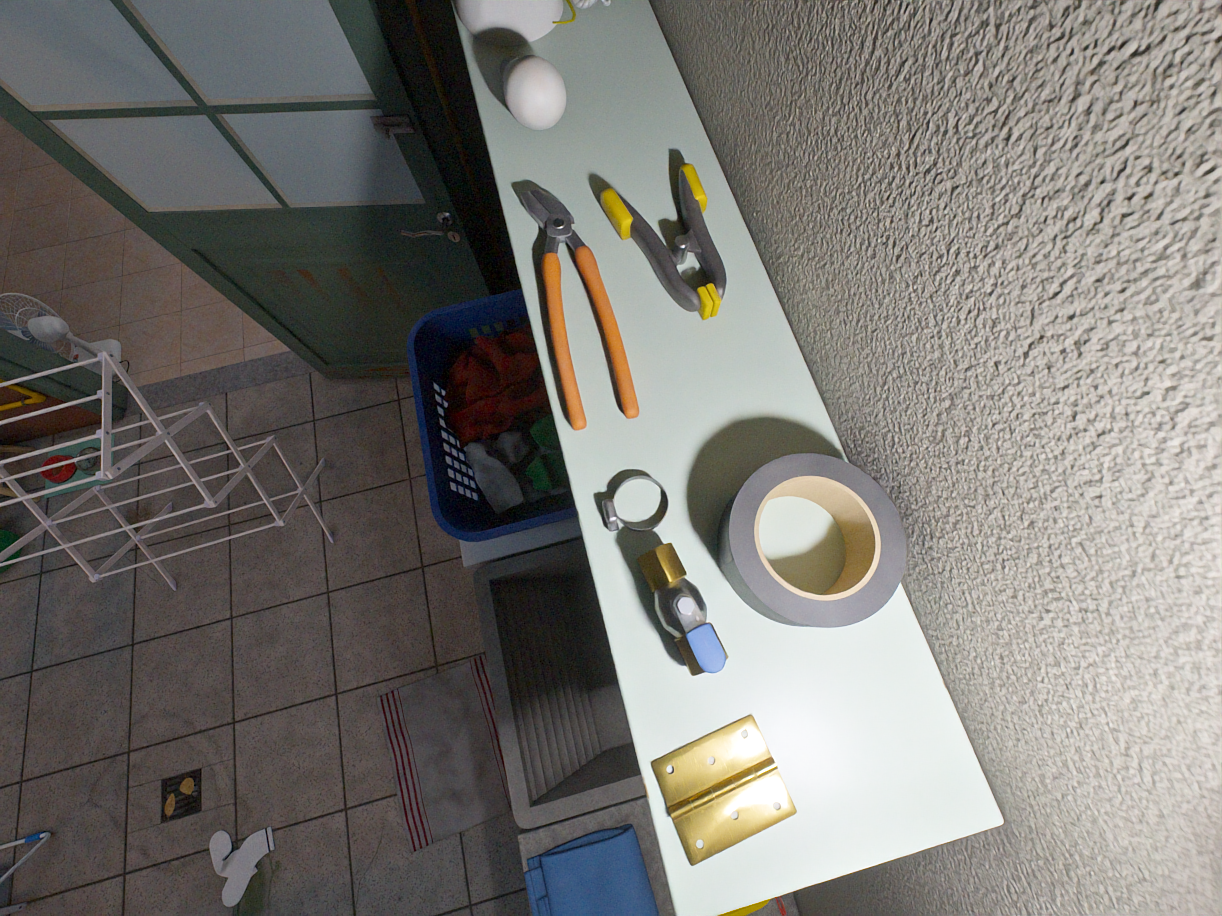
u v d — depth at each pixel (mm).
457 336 1353
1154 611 203
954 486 296
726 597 372
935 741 339
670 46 556
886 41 262
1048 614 254
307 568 2192
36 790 1950
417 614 2121
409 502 2273
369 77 1104
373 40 1034
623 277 461
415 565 2184
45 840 1861
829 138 328
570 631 1530
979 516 283
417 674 2048
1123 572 211
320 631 2108
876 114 282
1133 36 163
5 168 2961
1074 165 190
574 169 502
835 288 364
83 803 1932
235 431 2401
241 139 1257
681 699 351
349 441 2372
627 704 351
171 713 2024
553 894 1078
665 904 1094
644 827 1139
